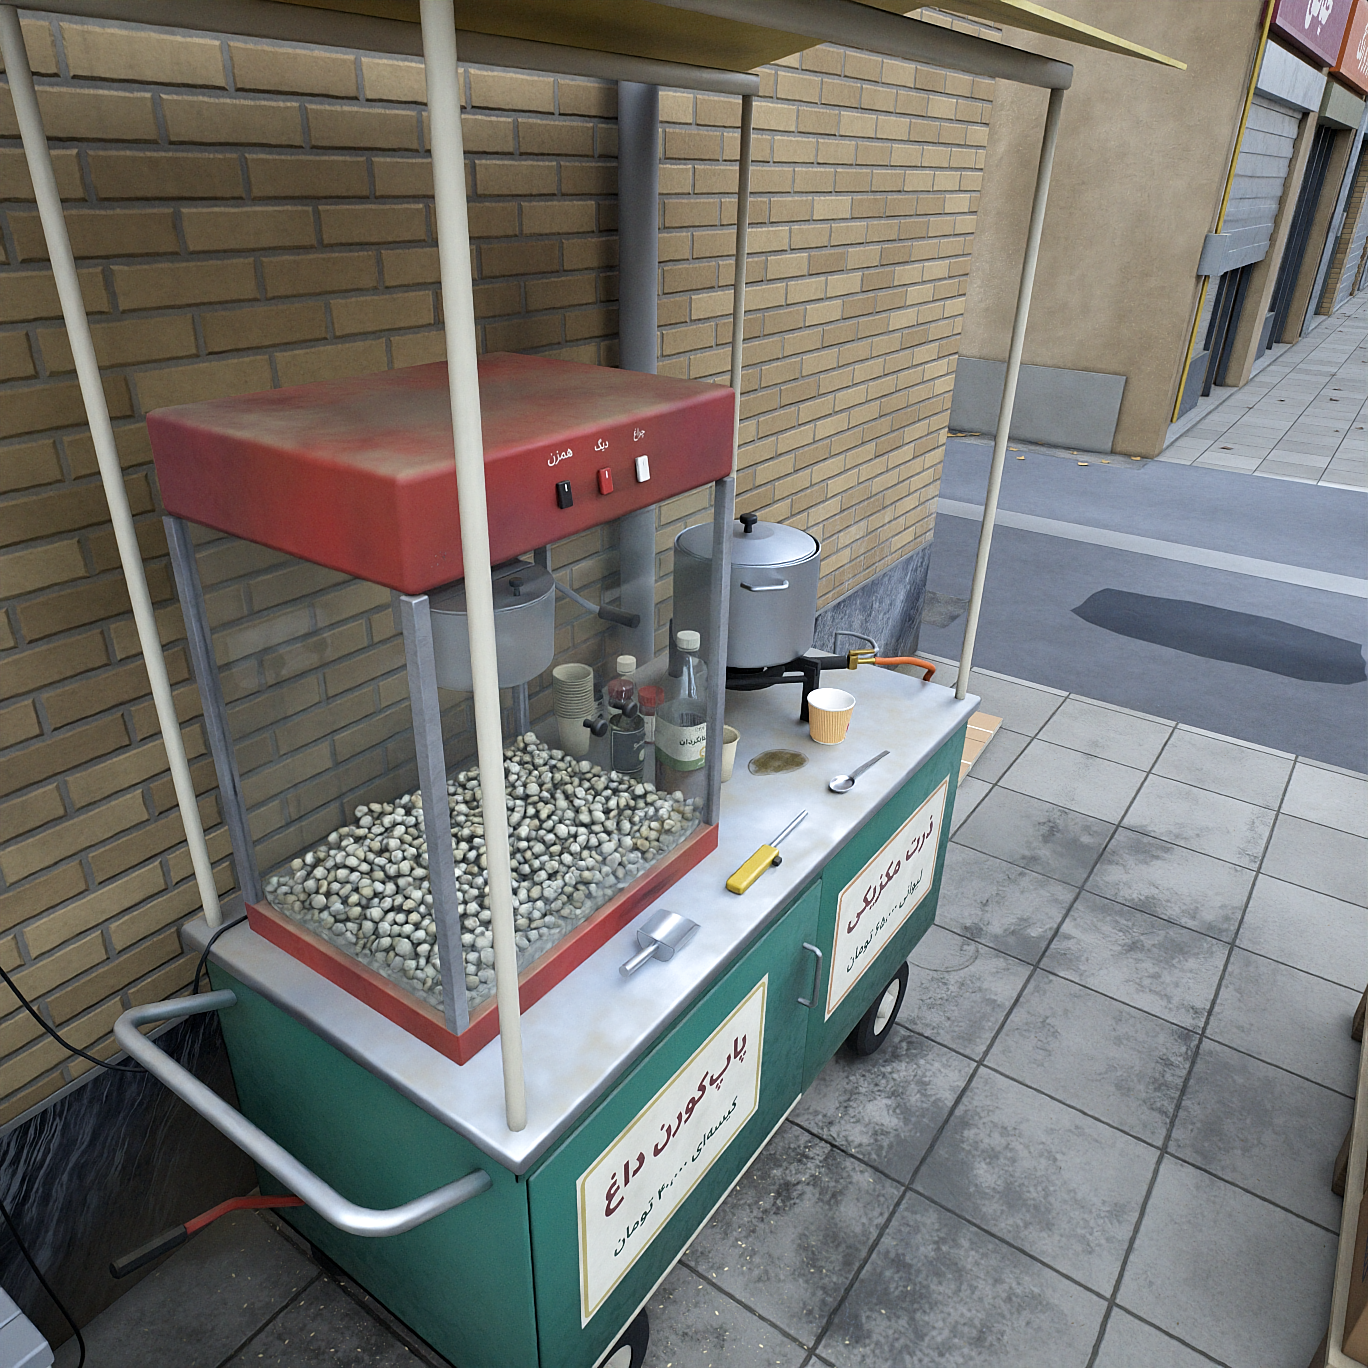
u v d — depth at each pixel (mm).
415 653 989
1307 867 3074
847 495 3410
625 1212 1416
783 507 3068
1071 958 2696
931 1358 1779
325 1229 1586
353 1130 1387
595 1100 1258
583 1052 1258
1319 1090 2321
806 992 1785
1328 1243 1987
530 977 1303
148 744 1592
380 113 1619
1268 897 2942
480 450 816
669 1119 1451
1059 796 3398
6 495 1332
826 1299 1868
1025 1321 1840
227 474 1067
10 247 1259
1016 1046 2420
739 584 1857
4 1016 1523
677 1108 1463
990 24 3312
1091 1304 1870
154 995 1728
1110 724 3852
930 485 4001
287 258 1559
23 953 1521
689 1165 1560
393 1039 1271
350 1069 1322
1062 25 1200
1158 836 3203
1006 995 2570
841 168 2804
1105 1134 2203
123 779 1574
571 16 1517
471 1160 1216
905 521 3892
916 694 2139
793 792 1793
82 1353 1694
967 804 3344
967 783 3459
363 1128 1365
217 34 1387
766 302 2682
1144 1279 1915
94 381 1115
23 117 999
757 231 2559
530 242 1952
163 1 1063
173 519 1169
